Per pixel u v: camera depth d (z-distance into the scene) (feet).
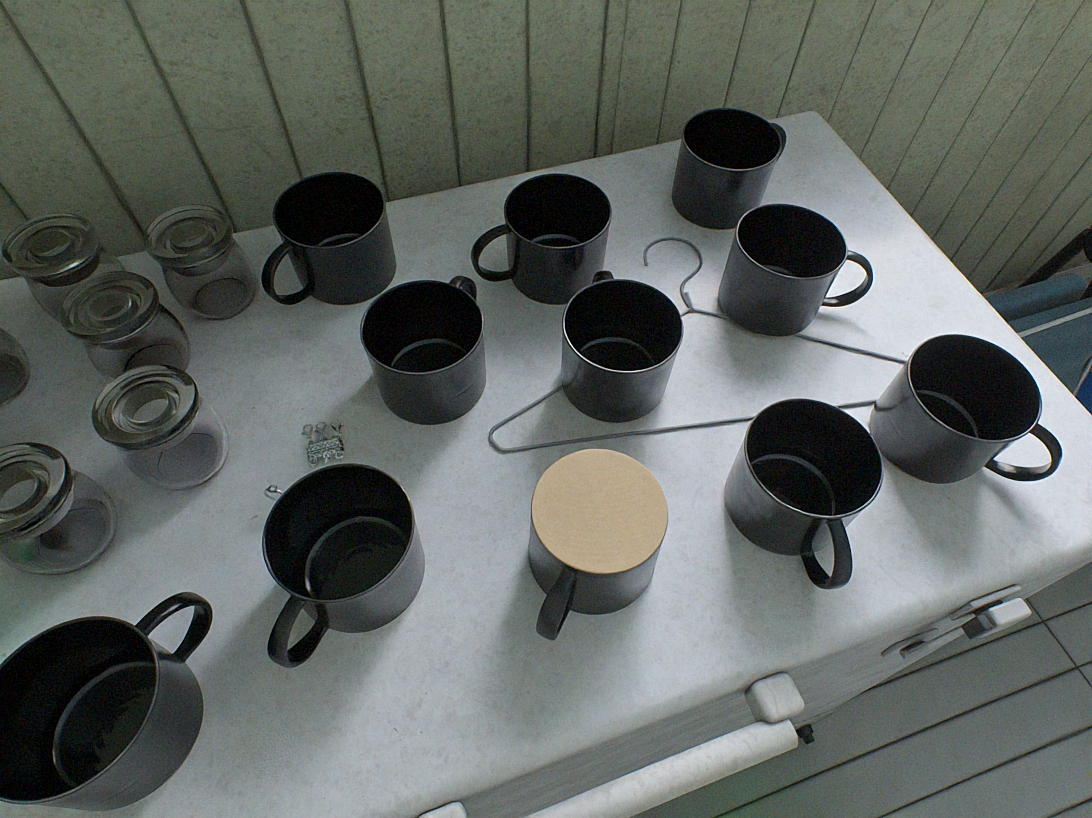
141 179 2.447
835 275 1.967
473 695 1.562
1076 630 4.505
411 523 1.512
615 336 2.074
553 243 2.295
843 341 2.129
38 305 2.121
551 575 1.570
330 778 1.470
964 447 1.705
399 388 1.794
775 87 3.071
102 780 1.271
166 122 2.325
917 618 1.713
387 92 2.490
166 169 2.448
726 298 2.124
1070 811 3.973
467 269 2.249
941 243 4.557
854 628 1.670
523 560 1.731
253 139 2.464
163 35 2.127
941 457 1.766
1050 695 4.291
